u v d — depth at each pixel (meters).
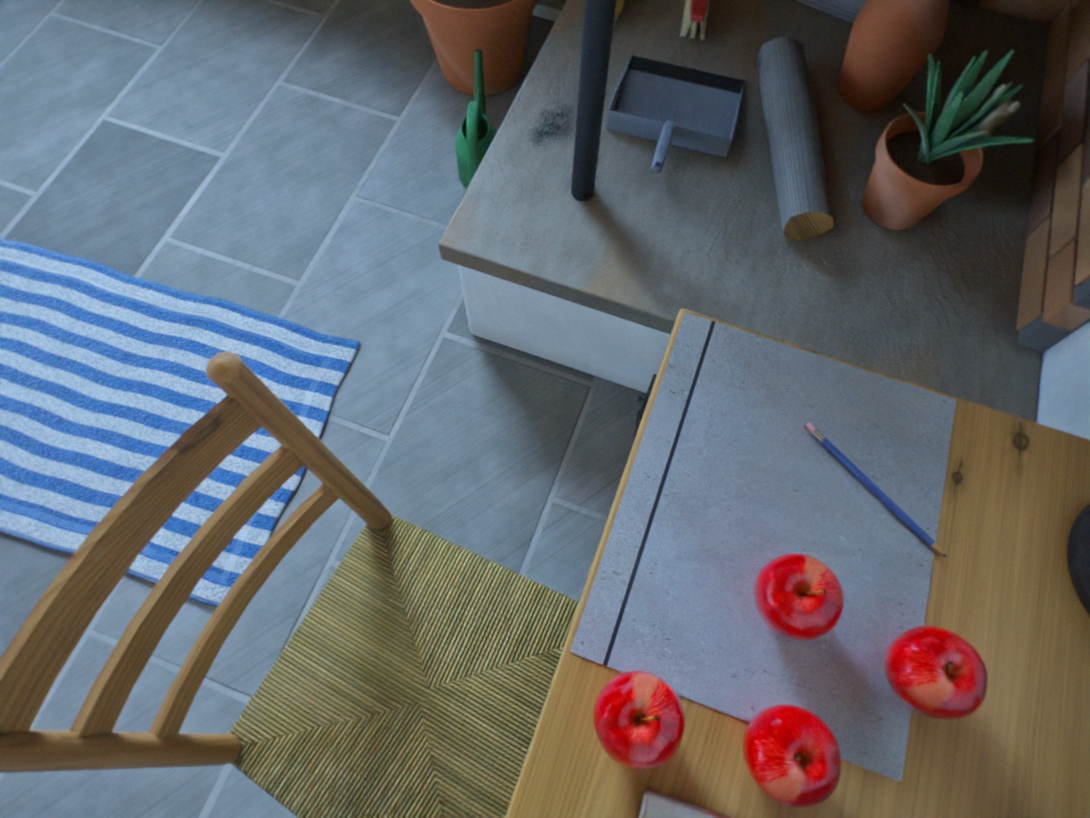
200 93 1.875
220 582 1.355
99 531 0.554
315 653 0.888
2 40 1.941
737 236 1.274
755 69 1.445
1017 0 1.493
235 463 1.453
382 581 0.924
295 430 0.680
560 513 1.430
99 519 1.401
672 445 0.693
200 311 1.596
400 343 1.581
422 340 1.585
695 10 1.427
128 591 1.353
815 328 1.199
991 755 0.587
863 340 1.192
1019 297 1.232
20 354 1.546
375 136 1.826
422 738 0.857
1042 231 1.230
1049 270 1.161
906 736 0.591
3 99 1.854
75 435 1.470
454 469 1.463
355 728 0.857
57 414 1.490
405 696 0.876
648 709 0.532
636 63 1.440
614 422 1.513
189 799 1.215
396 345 1.579
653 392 0.717
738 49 1.468
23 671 0.529
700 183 1.322
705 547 0.652
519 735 0.853
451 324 1.604
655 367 1.411
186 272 1.646
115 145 1.798
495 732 0.855
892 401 0.716
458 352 1.573
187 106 1.856
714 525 0.661
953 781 0.579
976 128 1.308
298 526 0.799
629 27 1.489
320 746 0.844
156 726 0.699
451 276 1.656
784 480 0.680
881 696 0.603
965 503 0.675
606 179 1.322
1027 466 0.691
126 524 0.573
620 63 1.446
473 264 1.272
